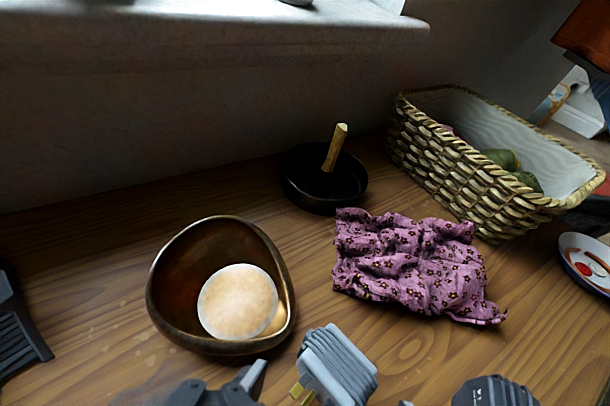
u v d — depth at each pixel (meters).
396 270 0.278
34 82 0.232
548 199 0.286
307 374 0.187
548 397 0.247
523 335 0.285
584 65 0.486
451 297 0.264
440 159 0.372
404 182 0.430
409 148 0.417
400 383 0.233
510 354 0.269
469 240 0.329
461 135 0.475
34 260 0.246
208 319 0.234
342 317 0.263
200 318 0.233
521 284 0.332
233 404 0.119
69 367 0.200
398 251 0.313
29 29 0.182
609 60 0.407
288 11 0.286
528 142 0.427
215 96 0.327
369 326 0.262
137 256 0.267
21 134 0.253
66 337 0.212
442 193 0.389
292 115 0.415
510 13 0.527
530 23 0.593
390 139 0.443
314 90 0.403
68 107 0.257
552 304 0.320
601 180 0.342
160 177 0.368
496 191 0.321
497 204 0.332
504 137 0.451
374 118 0.536
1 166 0.262
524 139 0.430
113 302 0.235
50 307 0.223
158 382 0.203
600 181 0.336
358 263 0.284
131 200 0.311
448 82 0.587
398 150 0.437
